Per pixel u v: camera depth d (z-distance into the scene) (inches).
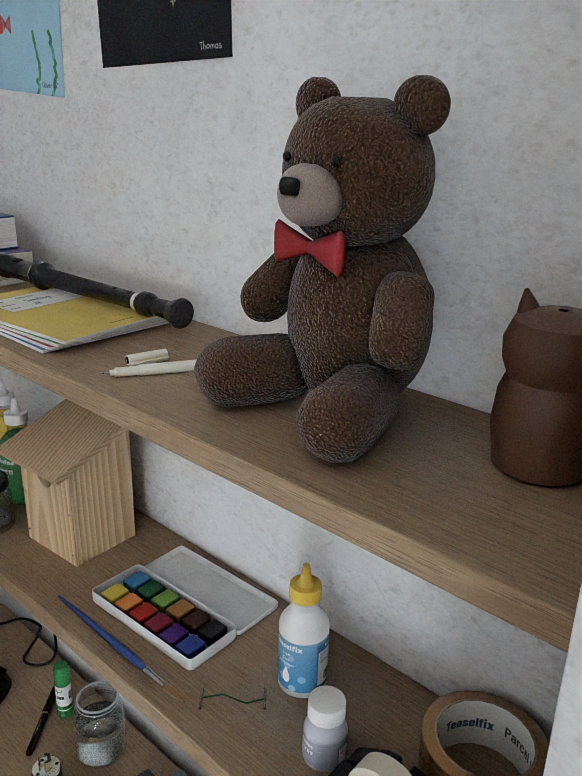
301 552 30.52
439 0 20.37
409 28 21.19
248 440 20.19
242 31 25.53
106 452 33.57
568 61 18.46
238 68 26.09
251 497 31.90
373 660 28.66
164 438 21.28
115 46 30.41
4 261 34.00
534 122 19.42
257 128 26.20
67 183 35.57
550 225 19.82
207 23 26.53
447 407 22.82
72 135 34.24
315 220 18.58
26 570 33.56
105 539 34.90
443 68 20.79
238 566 33.89
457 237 21.82
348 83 23.09
